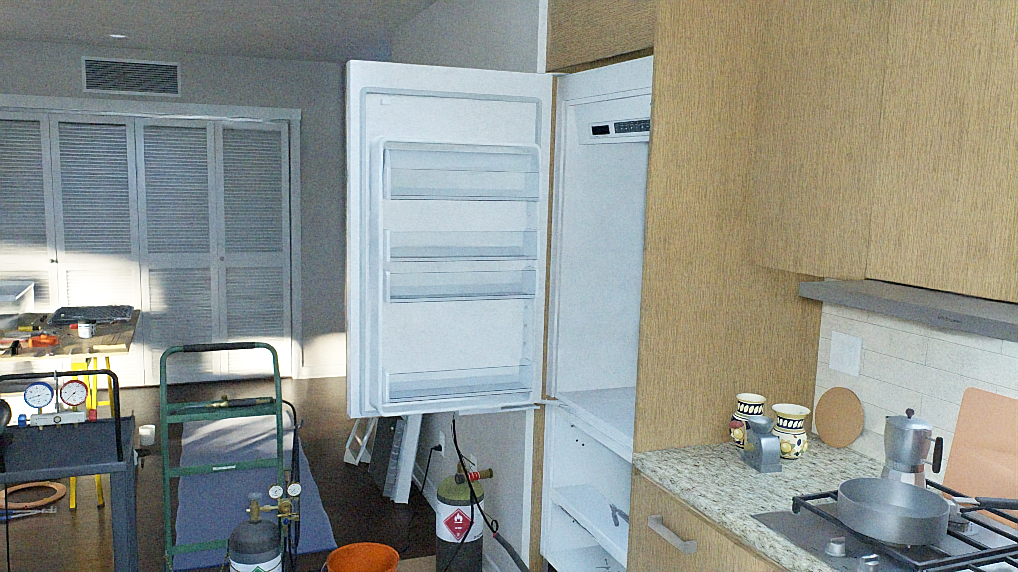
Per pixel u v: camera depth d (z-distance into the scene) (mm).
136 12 4398
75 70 5685
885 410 2276
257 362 6480
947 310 1518
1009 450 1904
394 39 4678
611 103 2550
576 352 2945
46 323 4493
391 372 2634
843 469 2228
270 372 6513
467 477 3056
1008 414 1917
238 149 6190
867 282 1905
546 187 2768
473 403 2702
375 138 2529
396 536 3789
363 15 4308
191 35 5139
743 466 2231
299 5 4086
